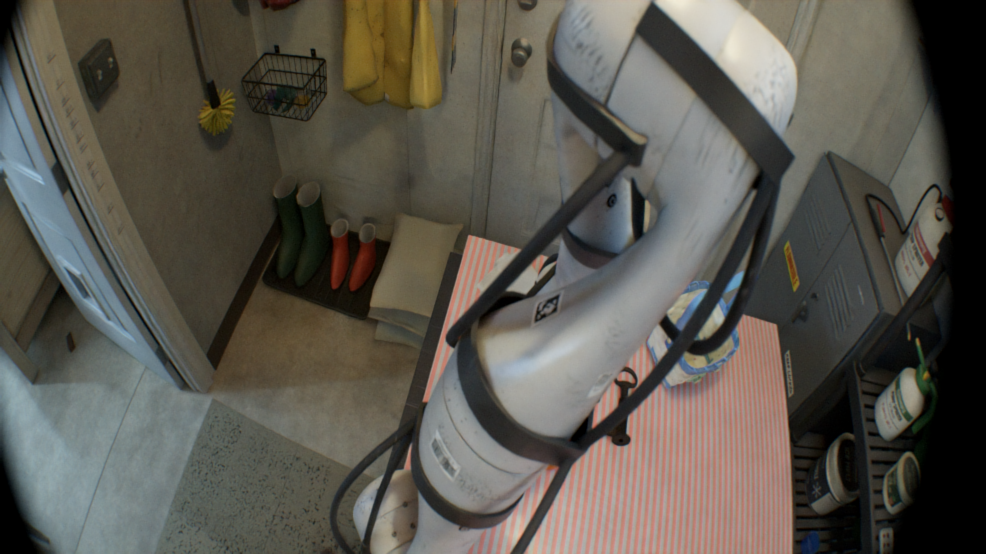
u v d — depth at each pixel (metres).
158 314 1.289
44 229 1.159
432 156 1.746
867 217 0.976
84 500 1.244
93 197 0.924
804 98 1.112
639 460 0.776
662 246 0.173
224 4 1.336
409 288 1.672
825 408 0.969
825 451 1.079
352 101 1.672
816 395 1.057
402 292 1.677
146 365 1.627
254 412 1.623
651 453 0.783
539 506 0.242
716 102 0.138
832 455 0.912
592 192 0.172
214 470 1.458
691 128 0.148
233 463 1.489
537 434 0.237
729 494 0.725
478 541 0.692
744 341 0.926
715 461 0.767
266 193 1.932
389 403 1.701
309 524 1.404
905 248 0.821
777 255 1.450
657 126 0.158
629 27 0.154
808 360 1.115
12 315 1.329
